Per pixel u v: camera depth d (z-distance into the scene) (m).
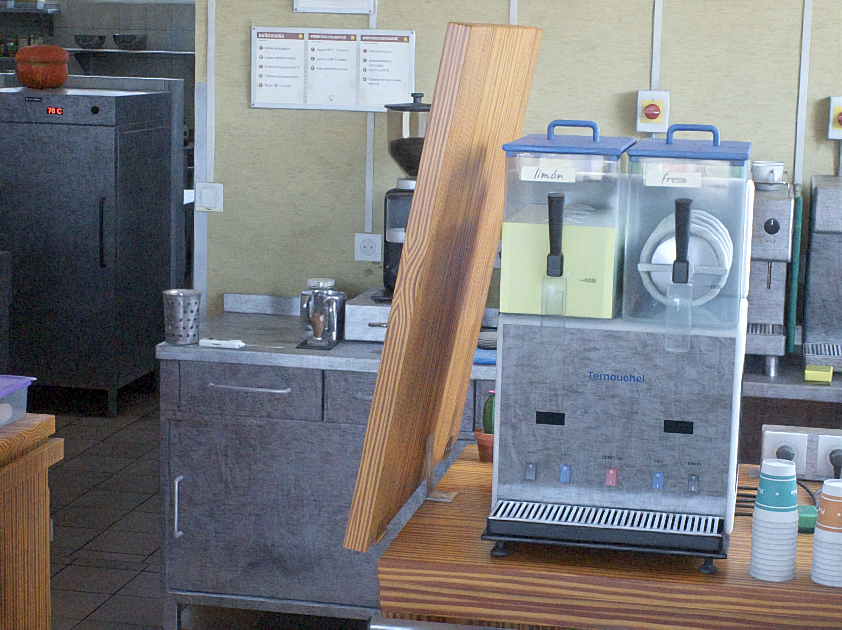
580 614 2.979
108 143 7.867
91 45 13.046
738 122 5.163
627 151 2.963
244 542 5.019
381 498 3.051
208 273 5.545
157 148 8.402
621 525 2.994
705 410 3.048
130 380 8.222
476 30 2.898
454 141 2.938
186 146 12.764
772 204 4.658
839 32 5.070
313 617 5.466
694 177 2.949
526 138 3.173
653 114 5.127
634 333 3.052
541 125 5.275
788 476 2.926
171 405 4.977
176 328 5.025
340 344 5.018
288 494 4.971
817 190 4.719
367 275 5.447
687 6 5.141
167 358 4.932
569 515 3.115
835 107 5.043
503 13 5.247
